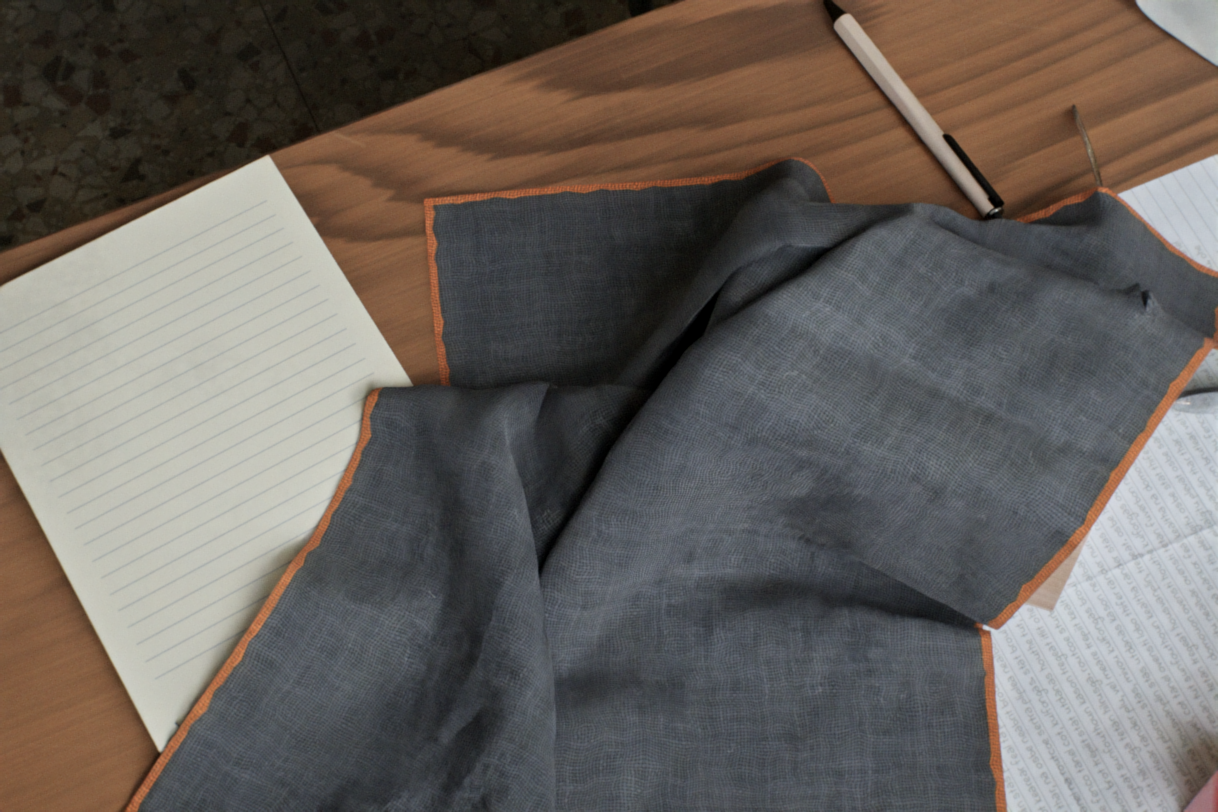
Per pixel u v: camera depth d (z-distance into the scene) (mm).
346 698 820
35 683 828
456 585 828
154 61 1868
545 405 860
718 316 800
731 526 834
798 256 808
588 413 838
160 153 1826
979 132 934
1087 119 936
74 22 1888
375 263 909
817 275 790
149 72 1863
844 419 776
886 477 774
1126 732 814
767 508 824
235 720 811
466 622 818
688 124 938
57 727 820
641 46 956
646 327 882
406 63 1864
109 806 806
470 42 1873
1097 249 872
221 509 851
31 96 1854
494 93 946
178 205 913
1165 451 865
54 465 860
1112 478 767
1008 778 806
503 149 933
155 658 823
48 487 856
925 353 789
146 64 1867
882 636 811
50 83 1859
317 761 812
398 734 814
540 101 944
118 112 1845
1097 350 789
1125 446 773
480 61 1864
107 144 1831
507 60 1864
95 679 828
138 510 851
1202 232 910
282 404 871
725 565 843
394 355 889
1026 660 827
